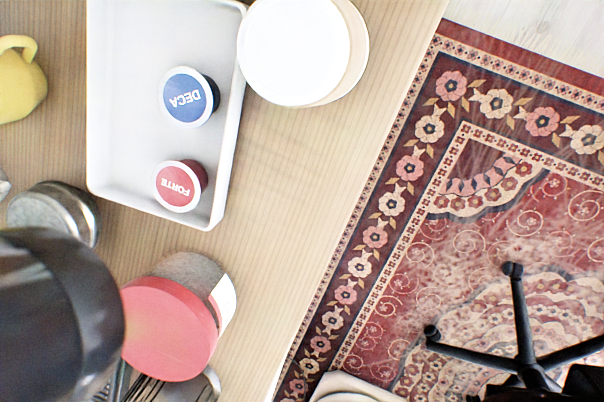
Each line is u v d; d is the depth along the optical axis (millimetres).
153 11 254
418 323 1337
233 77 239
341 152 266
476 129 1064
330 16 140
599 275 1140
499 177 1098
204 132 278
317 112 259
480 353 1211
